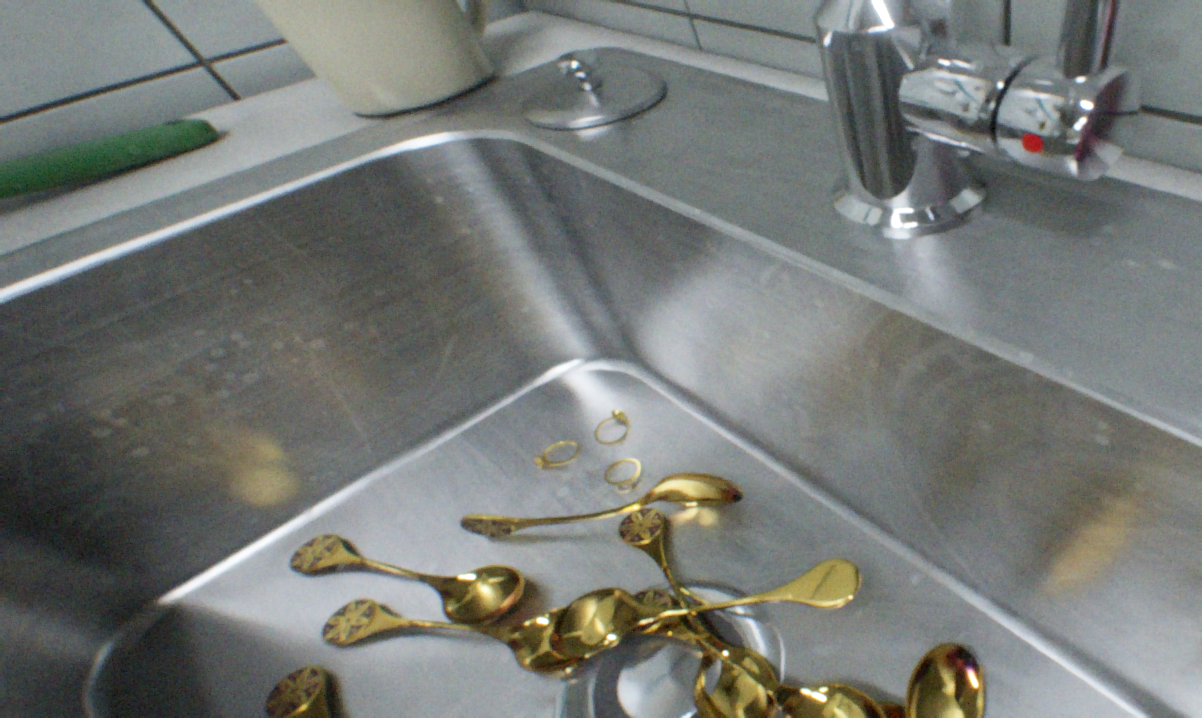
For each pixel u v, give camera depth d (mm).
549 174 328
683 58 388
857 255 226
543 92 345
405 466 388
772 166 277
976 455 231
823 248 231
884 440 269
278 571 344
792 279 238
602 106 324
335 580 337
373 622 311
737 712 270
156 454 313
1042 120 172
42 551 297
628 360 431
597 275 375
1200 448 162
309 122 368
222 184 311
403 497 371
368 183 327
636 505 336
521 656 296
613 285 367
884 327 219
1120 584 222
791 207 252
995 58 182
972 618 293
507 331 406
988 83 179
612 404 409
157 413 307
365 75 339
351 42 327
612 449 383
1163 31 226
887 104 200
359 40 327
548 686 288
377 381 366
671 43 414
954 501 262
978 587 298
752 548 329
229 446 331
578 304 408
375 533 355
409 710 287
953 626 292
